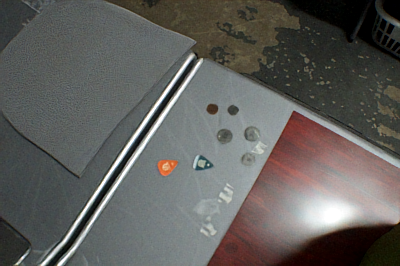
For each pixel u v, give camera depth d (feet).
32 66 2.031
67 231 1.665
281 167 1.746
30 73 2.013
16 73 2.019
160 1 6.245
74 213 1.707
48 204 1.727
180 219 1.678
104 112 1.892
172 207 1.702
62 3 2.204
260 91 1.914
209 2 6.188
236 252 1.604
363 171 1.717
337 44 5.762
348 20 5.949
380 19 5.176
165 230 1.662
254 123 1.846
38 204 1.729
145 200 1.719
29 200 1.738
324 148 1.772
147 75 1.963
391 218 1.620
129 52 2.030
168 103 1.899
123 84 1.952
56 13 2.175
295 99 2.167
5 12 2.231
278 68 5.622
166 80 1.963
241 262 1.586
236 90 1.922
